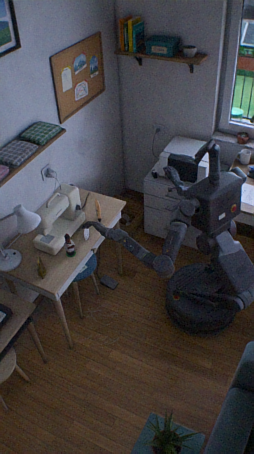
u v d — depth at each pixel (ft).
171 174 8.935
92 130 9.490
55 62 7.272
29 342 8.710
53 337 8.792
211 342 8.502
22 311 6.764
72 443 6.994
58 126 7.167
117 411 7.451
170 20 8.194
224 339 8.536
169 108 9.782
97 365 8.232
